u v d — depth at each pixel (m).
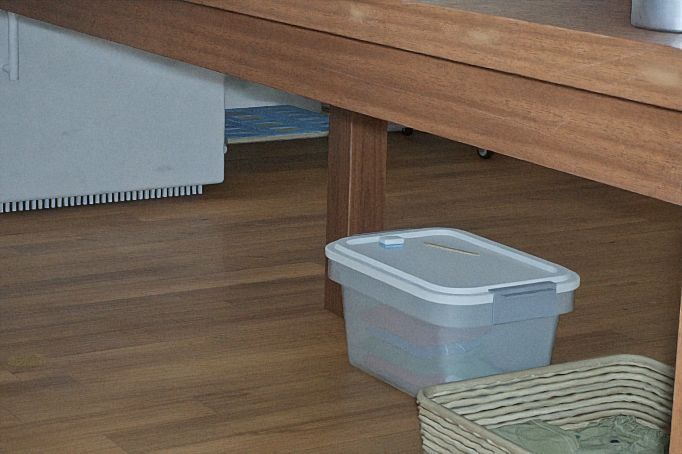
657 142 1.242
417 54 1.494
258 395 2.761
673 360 3.010
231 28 1.781
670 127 1.229
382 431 2.613
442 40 1.322
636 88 1.138
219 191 4.277
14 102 3.851
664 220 4.102
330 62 1.619
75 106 3.930
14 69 3.771
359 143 3.123
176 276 3.467
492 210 4.155
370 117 3.123
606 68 1.162
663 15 1.182
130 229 3.853
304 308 3.265
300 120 4.644
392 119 1.537
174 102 4.059
